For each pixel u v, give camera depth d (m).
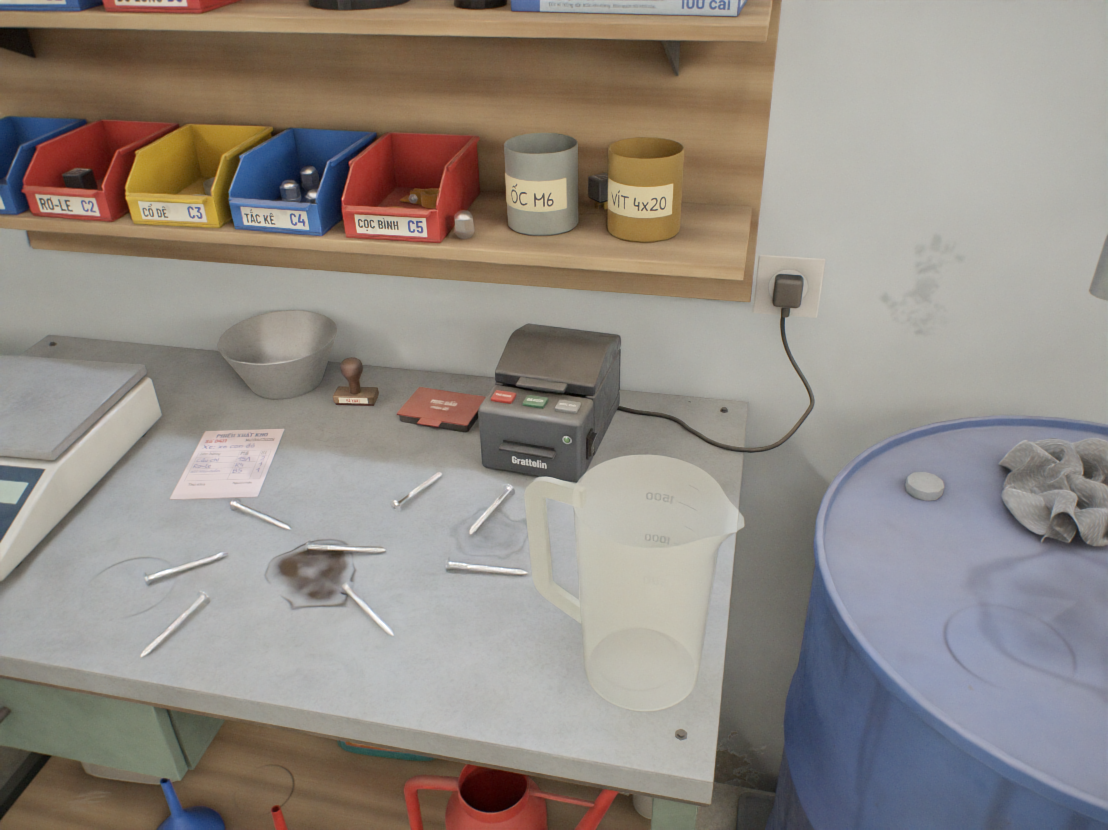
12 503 1.018
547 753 0.799
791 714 1.104
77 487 1.087
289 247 1.098
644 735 0.812
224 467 1.166
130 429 1.180
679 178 1.028
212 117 1.238
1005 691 0.802
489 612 0.943
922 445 1.115
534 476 1.136
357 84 1.169
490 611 0.944
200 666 0.891
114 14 0.992
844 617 0.864
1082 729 0.767
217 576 0.997
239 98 1.215
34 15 1.013
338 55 1.155
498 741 0.810
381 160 1.157
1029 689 0.803
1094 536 0.946
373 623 0.933
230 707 0.868
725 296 1.211
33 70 1.260
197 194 1.175
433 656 0.894
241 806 1.488
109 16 0.994
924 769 0.811
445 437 1.213
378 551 1.018
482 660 0.889
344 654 0.899
